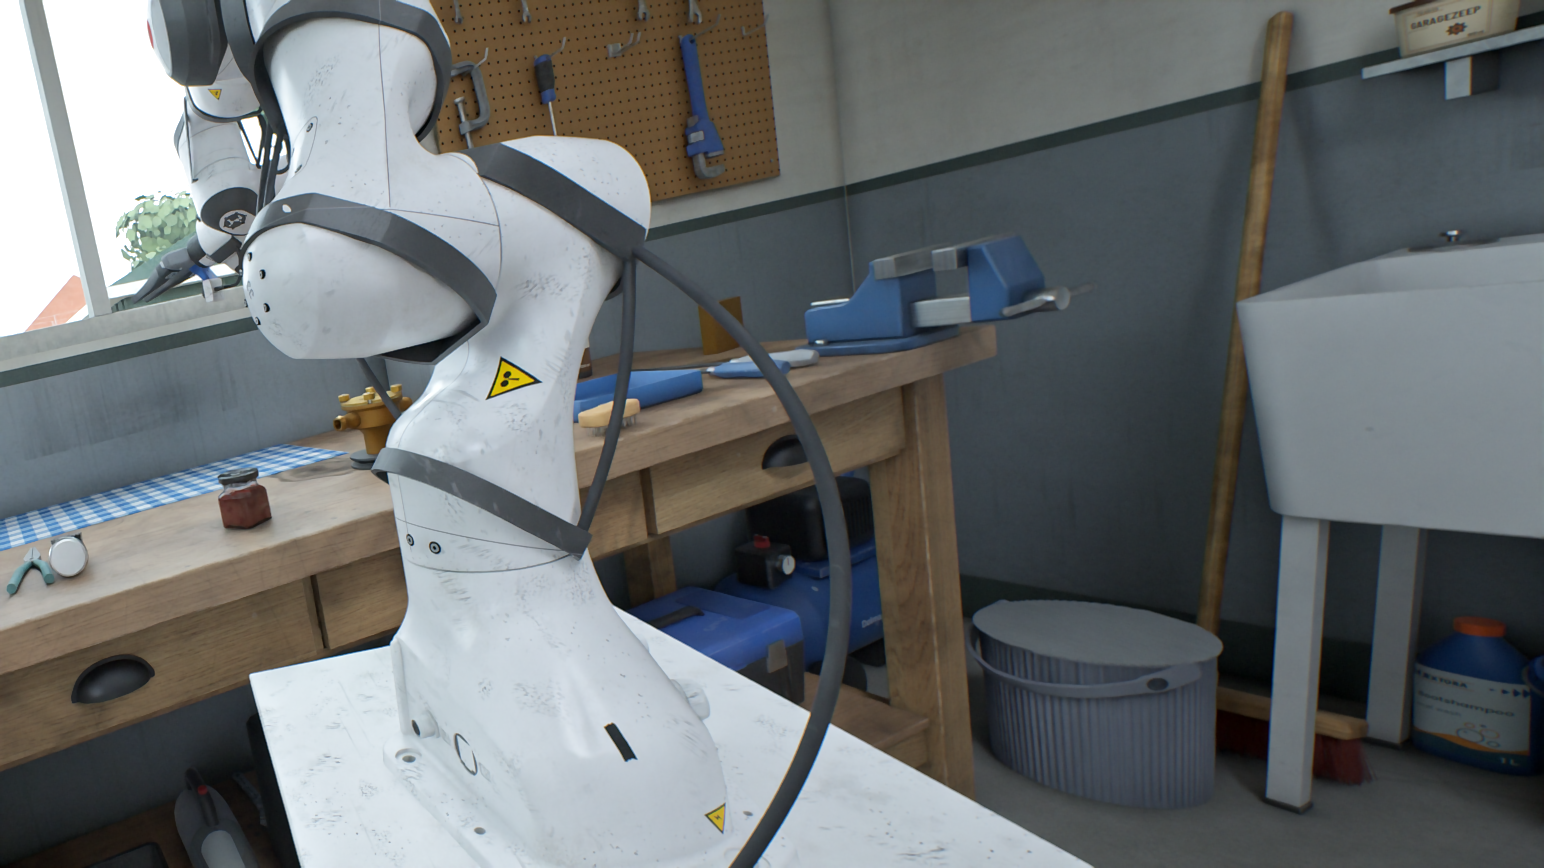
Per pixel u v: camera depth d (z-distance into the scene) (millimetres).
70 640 734
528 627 395
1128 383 1475
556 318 391
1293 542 1072
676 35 1647
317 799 455
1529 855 994
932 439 1113
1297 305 1003
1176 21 1318
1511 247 1031
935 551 1132
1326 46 1187
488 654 397
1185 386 1407
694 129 1635
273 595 852
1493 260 1044
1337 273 1116
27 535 1139
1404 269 1109
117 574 809
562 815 344
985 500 1732
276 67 470
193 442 1437
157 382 1409
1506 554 1144
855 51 1765
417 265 366
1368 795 1130
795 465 1057
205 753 1490
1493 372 888
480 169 383
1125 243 1435
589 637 385
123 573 808
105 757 1434
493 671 390
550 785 347
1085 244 1486
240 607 842
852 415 1080
